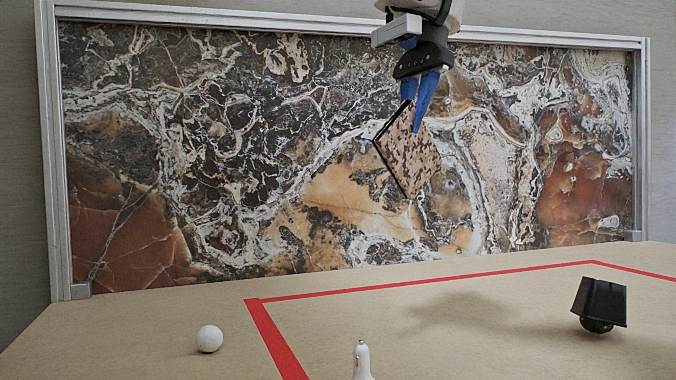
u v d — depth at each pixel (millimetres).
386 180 1398
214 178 1249
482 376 660
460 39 1422
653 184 1801
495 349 753
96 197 1166
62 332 899
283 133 1301
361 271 1330
